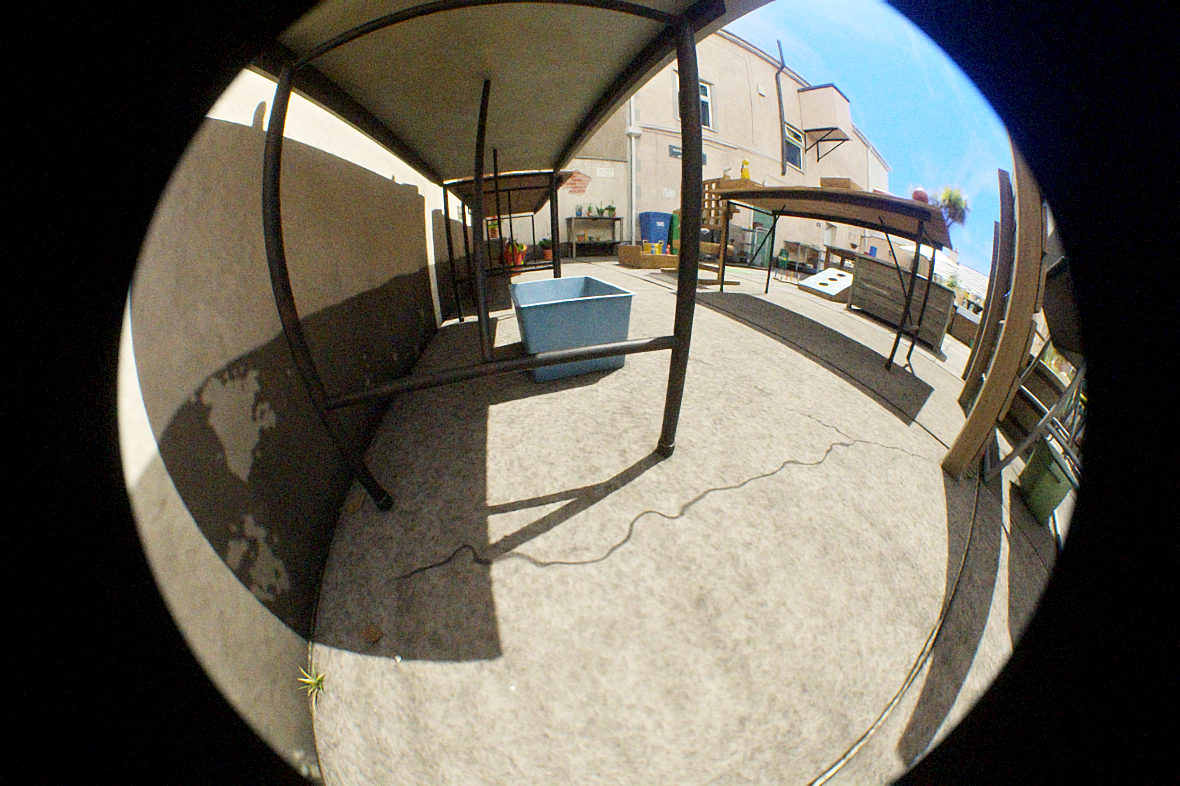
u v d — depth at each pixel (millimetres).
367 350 517
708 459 440
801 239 6087
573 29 150
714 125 3856
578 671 181
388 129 302
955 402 529
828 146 4408
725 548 299
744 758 68
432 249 1082
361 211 421
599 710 143
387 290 632
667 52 182
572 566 290
